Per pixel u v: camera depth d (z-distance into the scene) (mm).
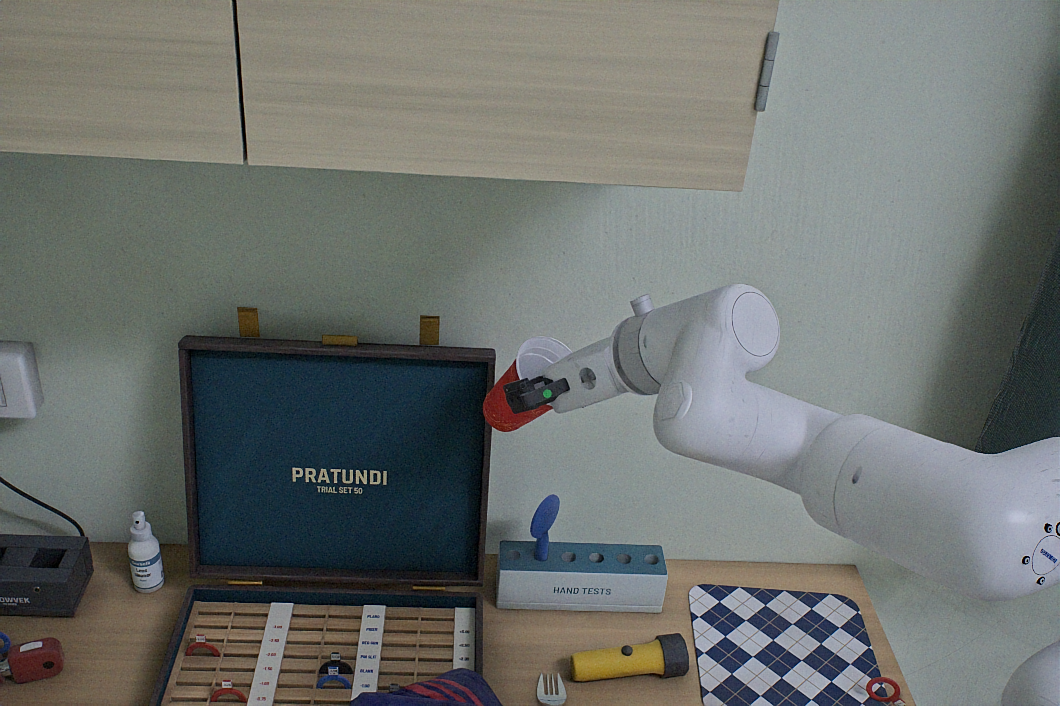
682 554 1419
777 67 1072
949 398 1298
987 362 1272
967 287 1216
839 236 1175
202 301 1192
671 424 822
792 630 1317
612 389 950
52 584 1220
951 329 1245
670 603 1347
